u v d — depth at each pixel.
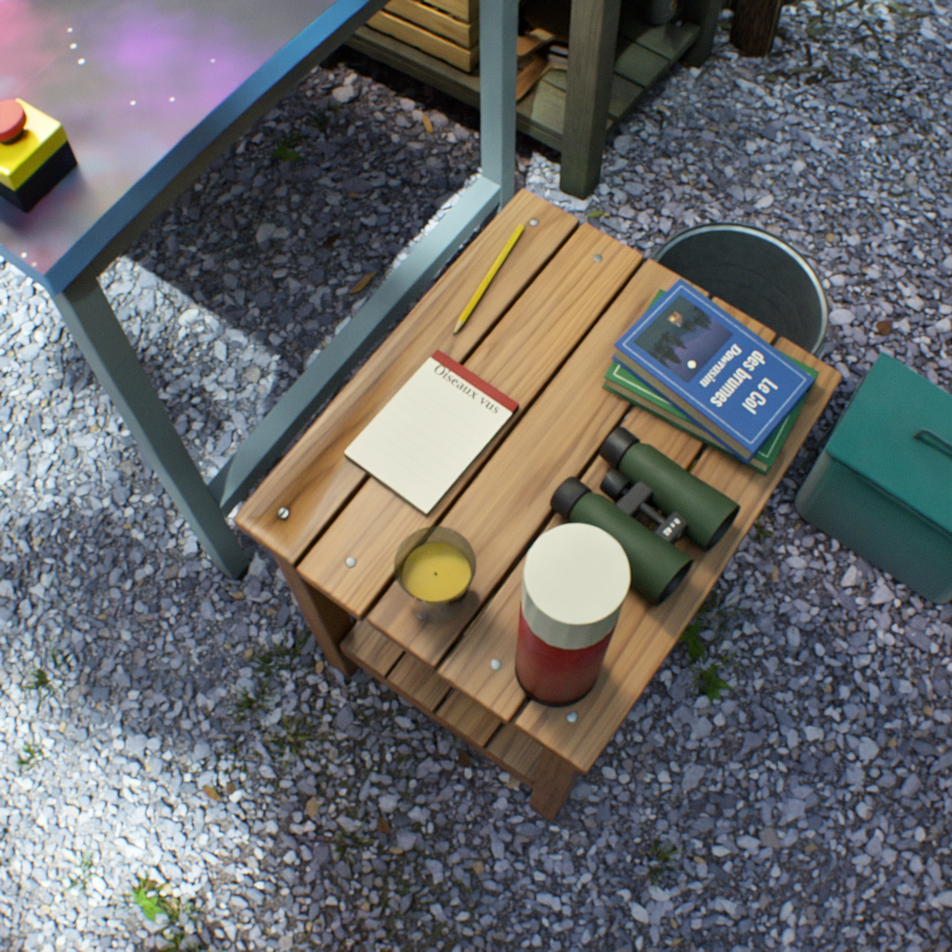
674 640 0.982
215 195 1.901
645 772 1.453
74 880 1.392
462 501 1.044
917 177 1.926
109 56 0.962
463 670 0.973
